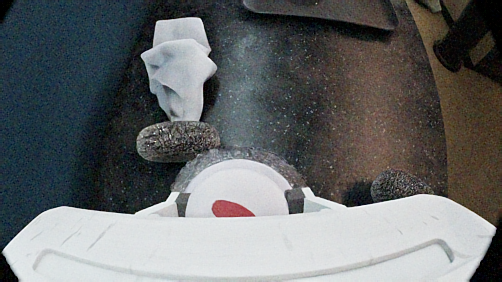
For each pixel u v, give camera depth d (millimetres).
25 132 154
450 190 990
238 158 172
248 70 291
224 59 300
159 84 245
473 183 968
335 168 246
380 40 291
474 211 911
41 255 55
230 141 266
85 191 250
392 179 178
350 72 279
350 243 69
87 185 255
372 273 55
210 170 164
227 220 92
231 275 60
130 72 311
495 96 1108
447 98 1159
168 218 93
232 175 130
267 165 170
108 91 286
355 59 284
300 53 293
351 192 236
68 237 69
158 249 71
